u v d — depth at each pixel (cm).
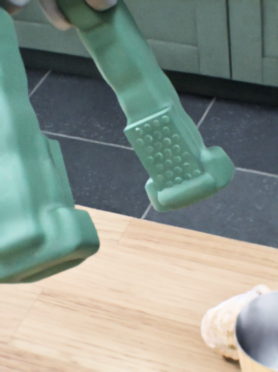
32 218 28.6
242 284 51.9
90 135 206.5
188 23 194.4
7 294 53.1
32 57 226.1
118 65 38.6
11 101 29.6
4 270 29.3
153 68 39.2
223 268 52.9
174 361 48.5
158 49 200.8
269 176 190.8
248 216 183.0
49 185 29.5
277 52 190.4
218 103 210.1
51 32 209.5
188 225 182.9
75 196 192.4
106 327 50.6
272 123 203.1
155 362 48.6
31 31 211.6
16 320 51.7
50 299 52.5
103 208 188.9
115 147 202.6
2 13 30.9
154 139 39.1
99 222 56.6
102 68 38.9
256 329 40.3
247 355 40.4
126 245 55.0
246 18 187.1
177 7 193.0
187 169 39.2
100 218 56.9
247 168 193.3
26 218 28.5
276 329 40.8
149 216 185.9
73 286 53.1
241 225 181.4
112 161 199.3
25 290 53.2
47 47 212.8
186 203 39.8
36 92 220.3
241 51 192.7
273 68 192.3
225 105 209.3
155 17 196.7
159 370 48.2
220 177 39.1
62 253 28.4
